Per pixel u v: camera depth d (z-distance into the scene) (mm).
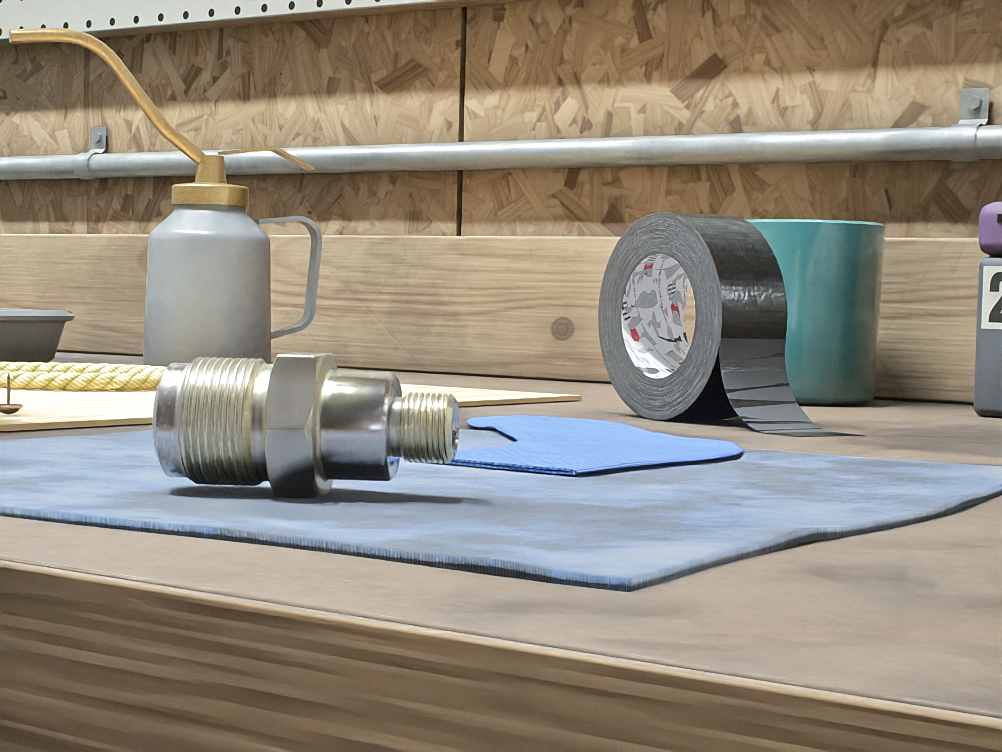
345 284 1294
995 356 921
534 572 364
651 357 863
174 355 1172
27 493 475
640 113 1178
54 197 1497
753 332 810
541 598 344
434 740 311
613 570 365
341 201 1322
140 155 1415
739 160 1119
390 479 490
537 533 426
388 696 316
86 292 1447
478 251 1227
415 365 1260
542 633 308
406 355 1264
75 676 362
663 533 424
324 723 325
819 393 980
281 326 1330
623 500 499
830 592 359
